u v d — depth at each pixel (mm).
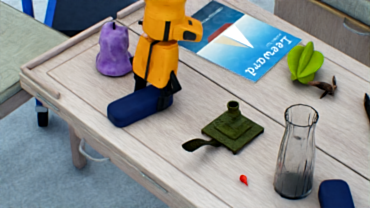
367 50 2587
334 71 2098
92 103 2004
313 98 2022
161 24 1845
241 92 2037
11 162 2584
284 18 2788
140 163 1860
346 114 1981
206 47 2154
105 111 1984
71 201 2469
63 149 2628
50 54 2119
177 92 2035
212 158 1873
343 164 1867
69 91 2035
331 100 2018
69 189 2504
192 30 1868
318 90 2044
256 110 1990
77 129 1997
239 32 2202
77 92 2033
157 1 1822
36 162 2585
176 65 1917
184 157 1875
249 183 1818
